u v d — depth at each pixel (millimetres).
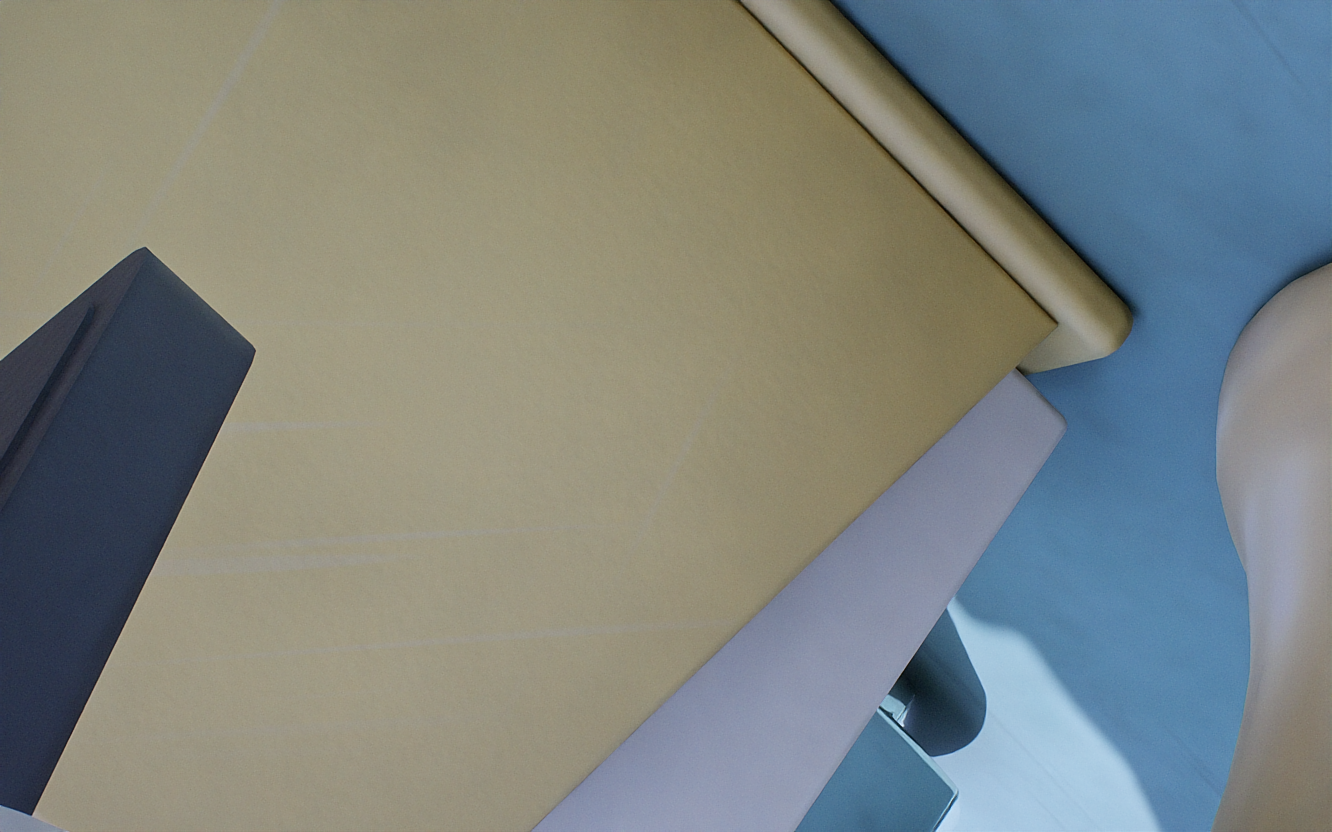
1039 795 309
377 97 187
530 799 186
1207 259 200
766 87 201
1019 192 209
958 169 205
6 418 68
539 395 190
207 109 182
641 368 194
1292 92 178
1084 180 202
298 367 183
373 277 186
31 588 61
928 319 205
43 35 178
